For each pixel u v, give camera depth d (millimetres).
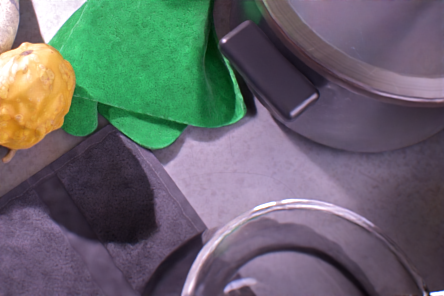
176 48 543
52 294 501
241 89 560
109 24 550
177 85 540
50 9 585
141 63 546
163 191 527
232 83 556
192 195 530
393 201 528
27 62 490
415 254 514
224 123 547
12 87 486
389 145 508
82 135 538
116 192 526
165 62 543
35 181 530
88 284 503
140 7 555
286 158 540
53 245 513
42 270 506
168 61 543
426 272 509
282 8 429
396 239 518
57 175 531
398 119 453
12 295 500
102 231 516
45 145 544
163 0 555
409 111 439
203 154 541
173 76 541
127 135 539
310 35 423
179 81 539
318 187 532
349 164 538
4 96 486
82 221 519
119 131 543
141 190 527
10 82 486
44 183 529
